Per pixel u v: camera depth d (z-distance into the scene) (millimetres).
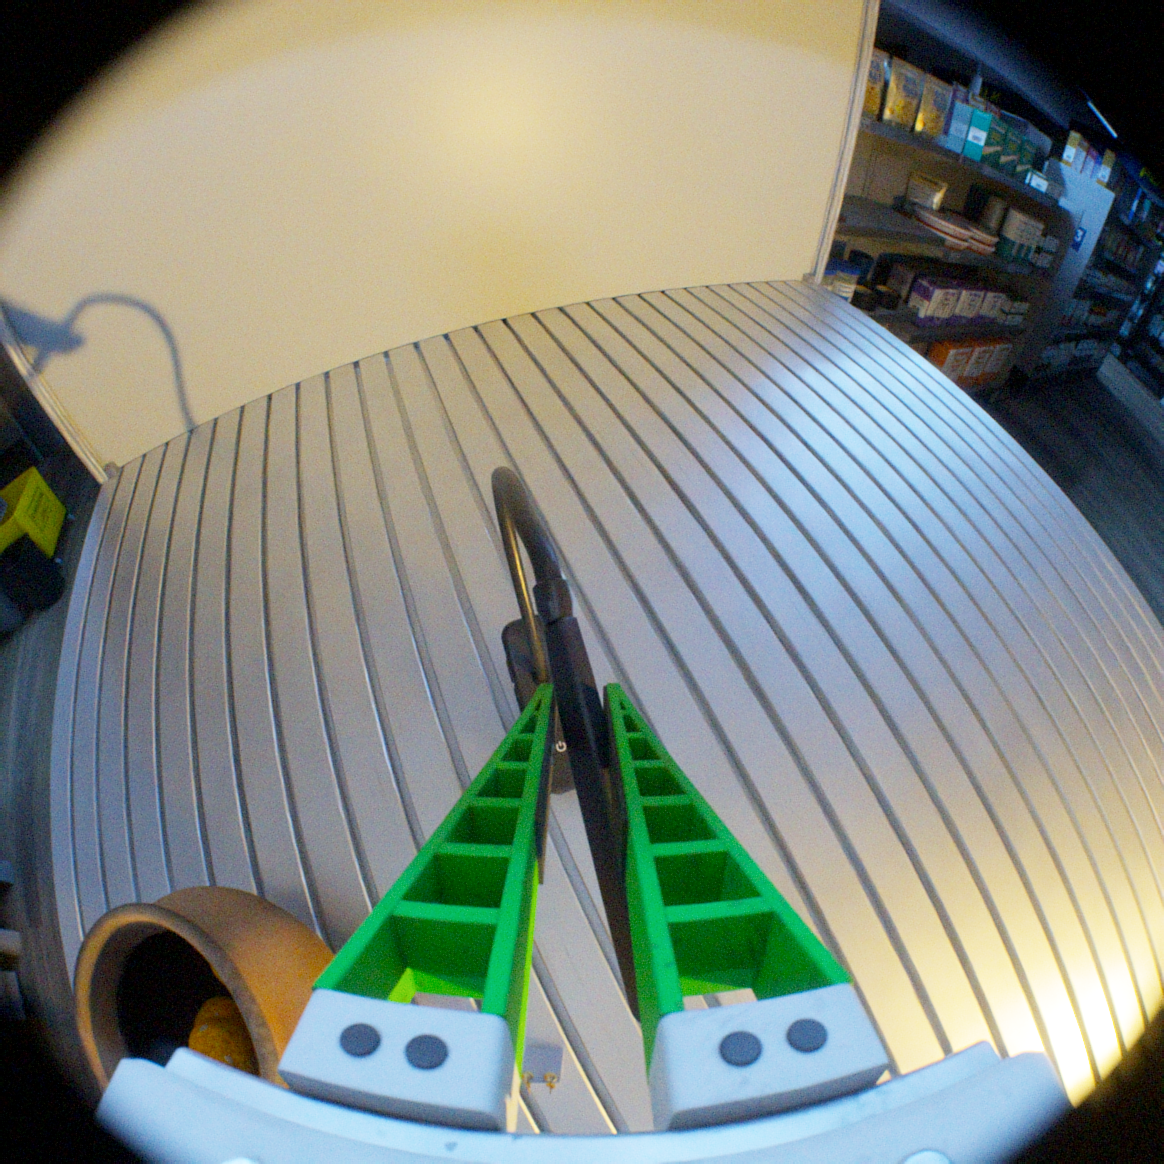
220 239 429
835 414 588
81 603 441
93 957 140
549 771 112
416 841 338
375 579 452
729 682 395
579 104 467
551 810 344
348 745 367
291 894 300
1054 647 398
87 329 403
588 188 582
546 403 589
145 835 310
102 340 428
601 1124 216
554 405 586
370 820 336
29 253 271
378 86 363
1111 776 316
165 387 538
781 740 379
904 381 650
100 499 543
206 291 472
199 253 427
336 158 420
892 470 533
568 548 468
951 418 605
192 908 190
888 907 289
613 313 723
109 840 301
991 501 513
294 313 564
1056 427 2030
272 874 307
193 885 293
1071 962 225
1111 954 214
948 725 364
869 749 358
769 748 364
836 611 429
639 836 76
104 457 551
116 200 306
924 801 331
